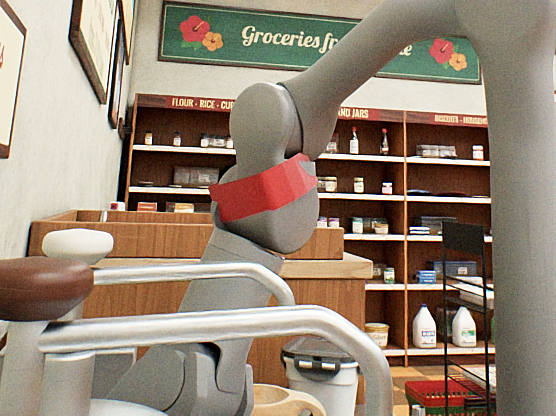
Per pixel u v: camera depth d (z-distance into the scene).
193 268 0.416
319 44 5.706
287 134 0.529
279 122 0.527
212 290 0.506
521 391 0.386
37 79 0.994
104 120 2.609
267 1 5.698
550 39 0.427
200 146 5.267
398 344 4.974
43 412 0.370
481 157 5.397
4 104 0.712
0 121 0.700
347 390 0.914
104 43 2.066
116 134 3.754
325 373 0.910
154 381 0.478
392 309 5.149
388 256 5.330
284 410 0.807
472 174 5.762
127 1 3.340
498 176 0.425
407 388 3.489
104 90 2.258
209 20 5.524
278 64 5.577
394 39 0.506
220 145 5.148
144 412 0.417
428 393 3.560
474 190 5.732
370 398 0.259
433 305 5.412
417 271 5.097
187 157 5.223
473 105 5.932
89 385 0.386
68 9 1.266
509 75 0.424
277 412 0.800
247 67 5.520
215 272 0.418
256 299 0.512
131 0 3.813
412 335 5.315
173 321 0.247
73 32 1.304
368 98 5.710
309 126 0.541
